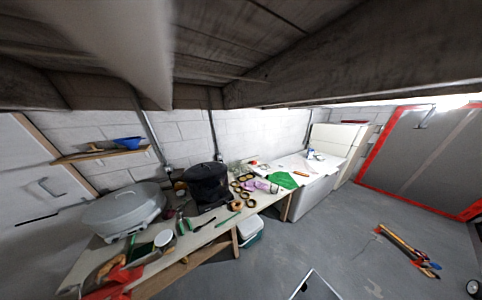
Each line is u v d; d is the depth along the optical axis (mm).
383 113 1509
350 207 1451
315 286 805
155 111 717
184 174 678
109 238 506
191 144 919
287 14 246
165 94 204
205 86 811
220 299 761
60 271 728
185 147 903
